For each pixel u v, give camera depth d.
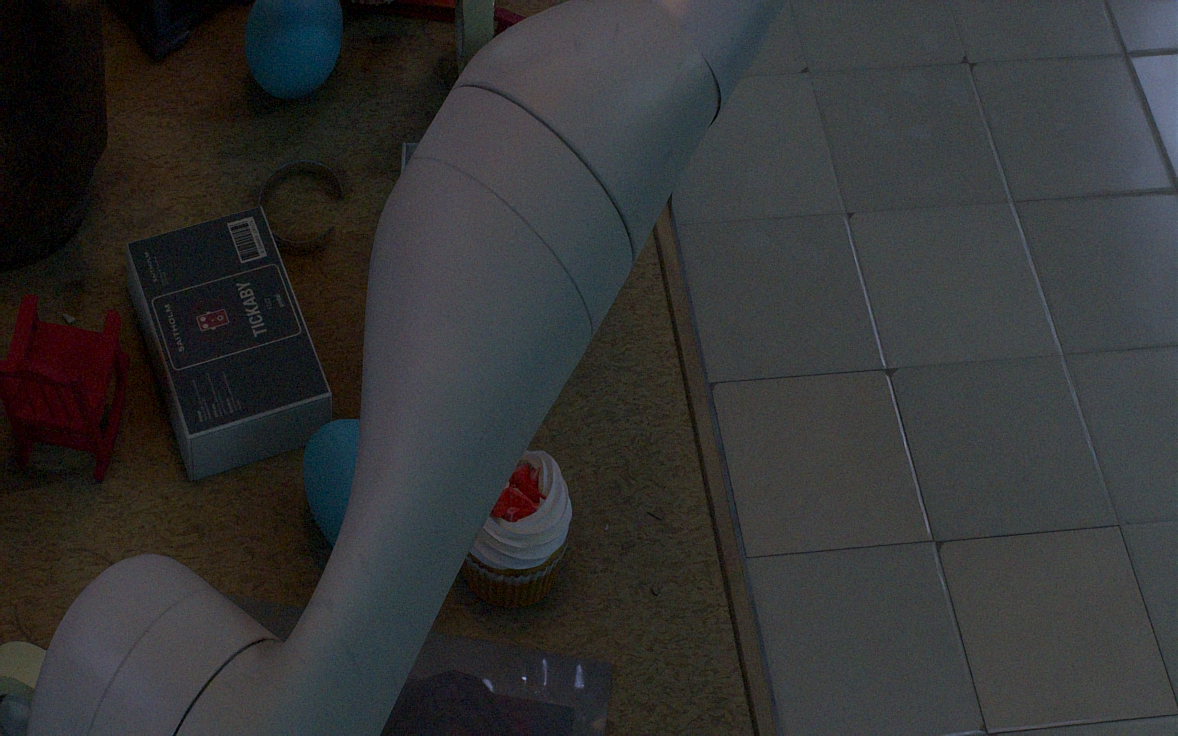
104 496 1.378
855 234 2.776
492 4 1.638
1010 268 2.761
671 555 1.381
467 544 0.942
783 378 2.634
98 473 1.378
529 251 0.933
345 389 1.439
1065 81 2.961
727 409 2.602
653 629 1.349
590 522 1.392
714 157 2.836
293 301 1.437
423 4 1.635
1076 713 2.395
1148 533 2.540
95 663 0.885
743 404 2.608
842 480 2.554
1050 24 3.024
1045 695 2.405
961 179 2.843
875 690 2.394
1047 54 2.989
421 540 0.911
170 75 1.591
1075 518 2.545
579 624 1.348
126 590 0.900
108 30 1.613
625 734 1.306
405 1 1.635
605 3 0.981
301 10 1.546
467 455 0.922
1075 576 2.498
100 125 1.413
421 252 0.931
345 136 1.568
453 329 0.920
